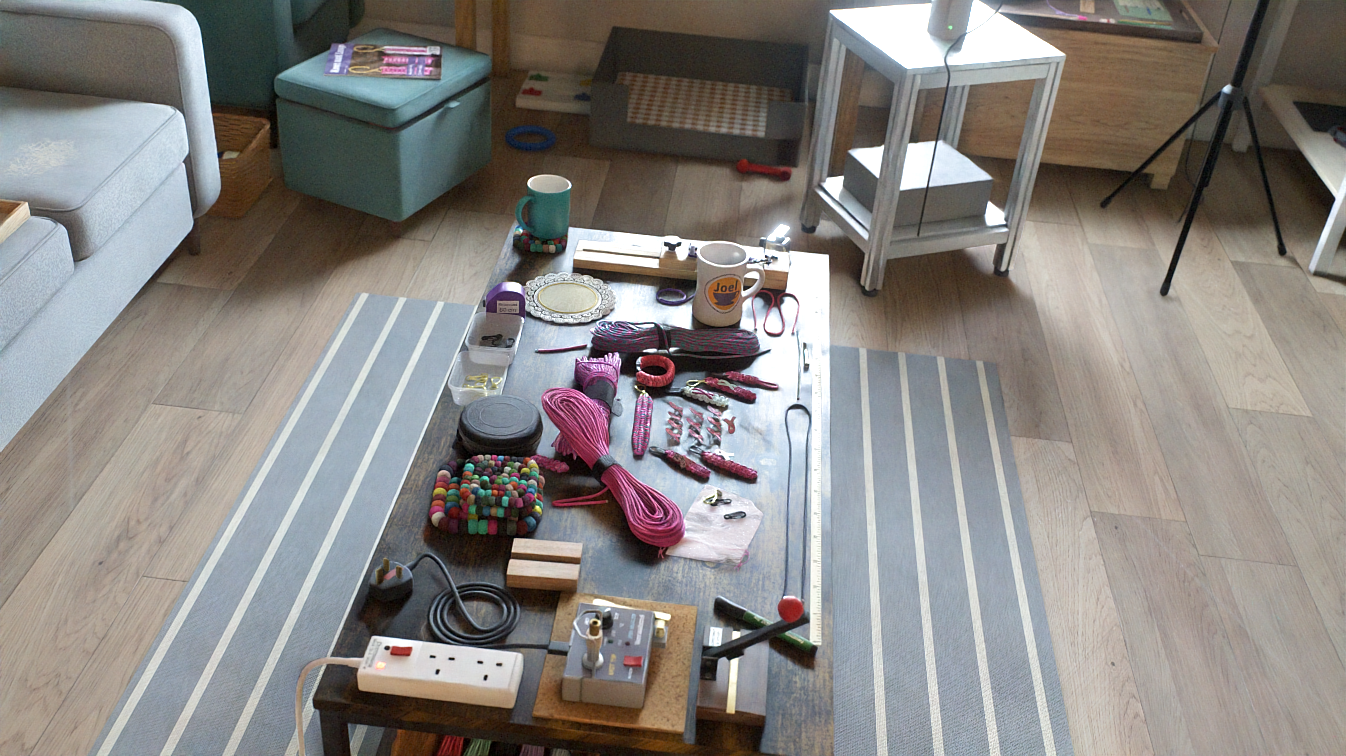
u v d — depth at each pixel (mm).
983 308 3255
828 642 1642
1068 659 2278
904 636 2289
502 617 1628
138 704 2045
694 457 1933
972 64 2980
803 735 1516
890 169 3059
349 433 2648
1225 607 2417
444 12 4249
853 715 2132
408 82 3207
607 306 2260
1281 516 2654
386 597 1639
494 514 1755
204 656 2135
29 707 2030
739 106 4026
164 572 2292
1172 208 3811
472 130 3432
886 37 3075
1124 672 2262
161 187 2847
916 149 3405
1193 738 2150
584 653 1530
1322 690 2262
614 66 4218
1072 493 2666
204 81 2953
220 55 3501
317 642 2178
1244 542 2577
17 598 2216
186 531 2382
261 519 2417
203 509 2434
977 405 2894
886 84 4235
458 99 3324
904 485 2640
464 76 3311
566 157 3796
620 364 2090
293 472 2534
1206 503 2671
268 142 3456
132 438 2590
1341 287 3484
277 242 3269
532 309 2234
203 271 3129
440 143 3309
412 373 2837
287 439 2617
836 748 2074
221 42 3480
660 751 1514
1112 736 2141
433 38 4286
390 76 3214
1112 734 2145
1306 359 3167
